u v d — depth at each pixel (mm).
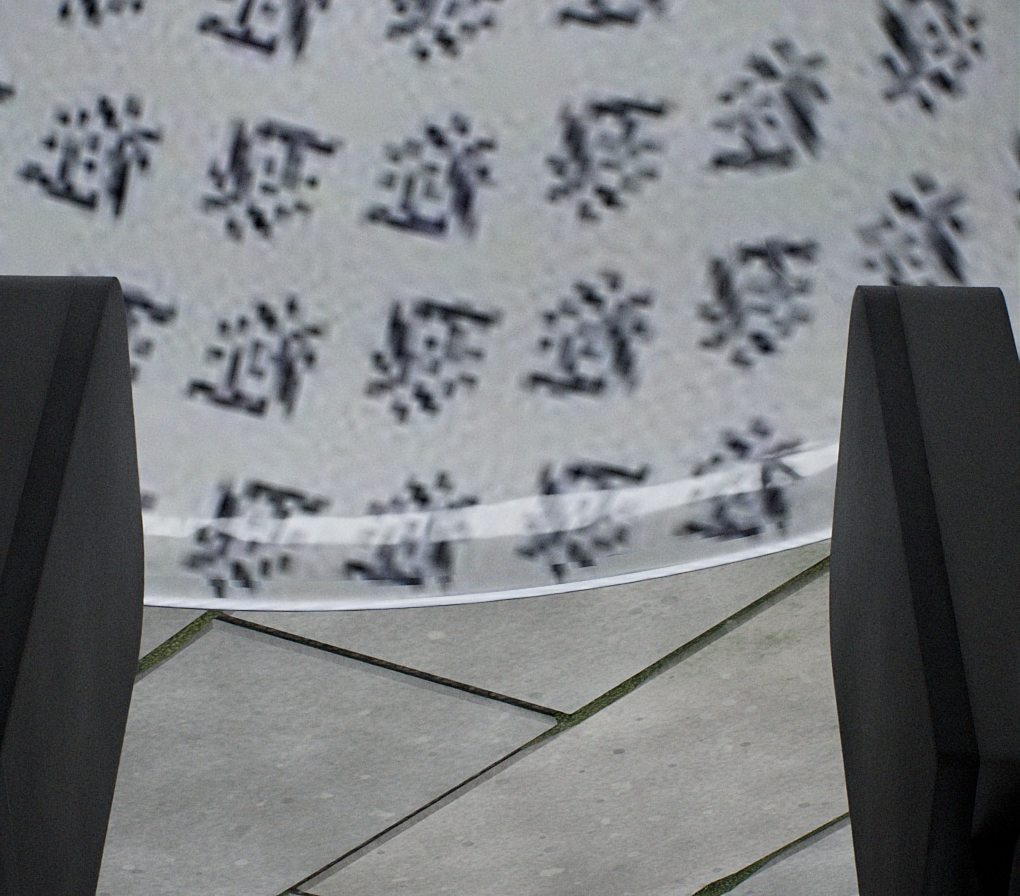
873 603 133
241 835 2043
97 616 137
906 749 121
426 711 1920
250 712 1887
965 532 124
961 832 114
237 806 2002
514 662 1881
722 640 1896
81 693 132
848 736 143
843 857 2223
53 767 125
